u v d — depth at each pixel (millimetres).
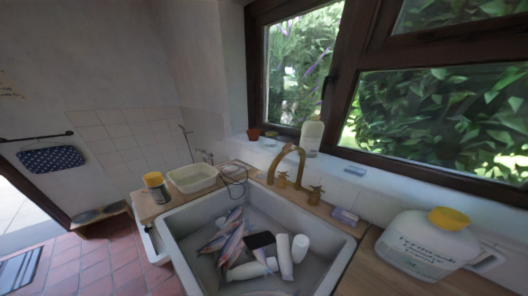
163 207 652
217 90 976
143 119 1388
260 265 577
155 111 1423
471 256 321
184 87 1308
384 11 472
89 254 1186
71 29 959
